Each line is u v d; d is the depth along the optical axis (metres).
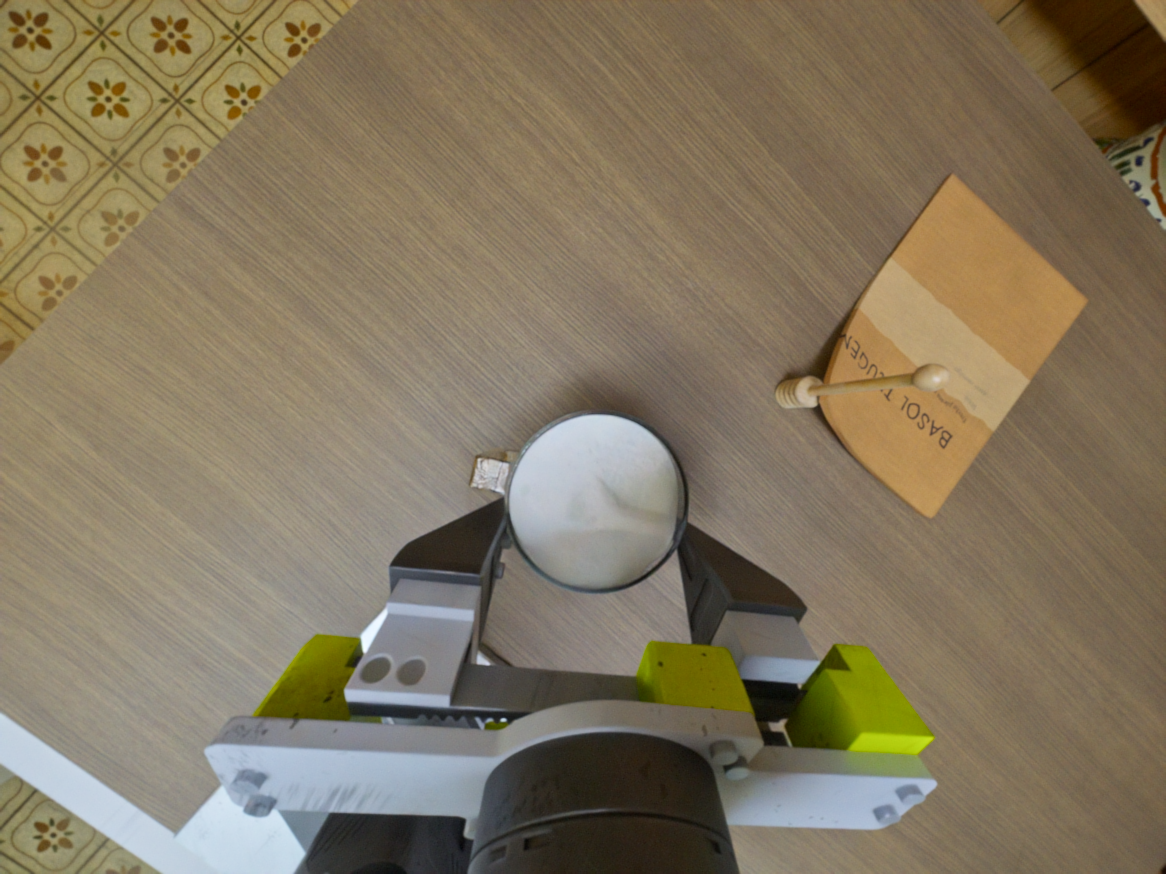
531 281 0.244
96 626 0.231
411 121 0.233
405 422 0.241
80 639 0.231
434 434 0.243
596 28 0.240
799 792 0.086
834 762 0.085
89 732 0.233
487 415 0.245
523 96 0.238
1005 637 0.284
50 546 0.227
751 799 0.087
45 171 0.903
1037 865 0.296
